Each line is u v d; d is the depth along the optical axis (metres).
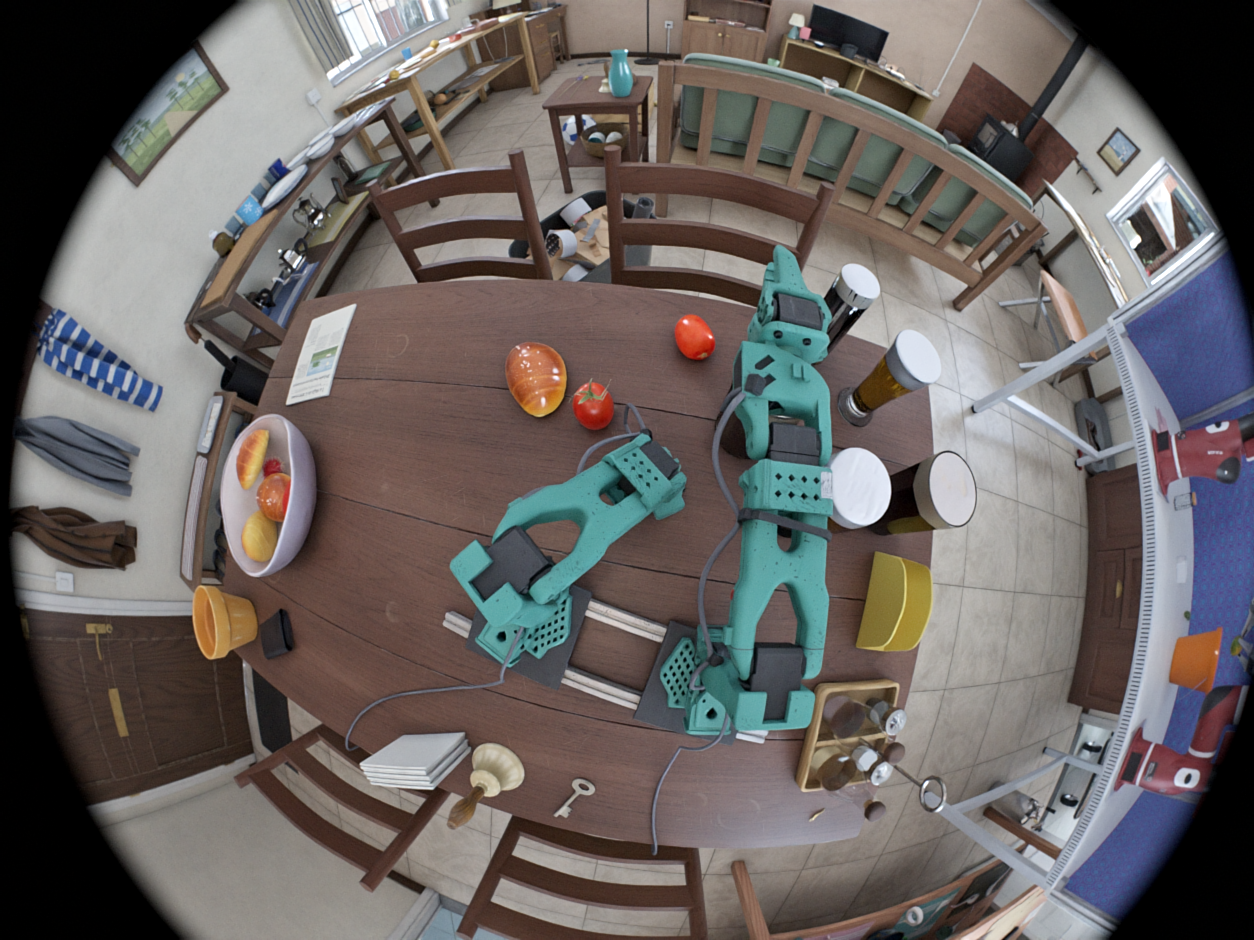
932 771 1.032
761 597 0.203
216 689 0.861
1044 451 1.273
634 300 0.538
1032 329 1.419
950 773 1.020
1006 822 0.743
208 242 0.533
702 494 0.487
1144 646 0.257
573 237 0.842
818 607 0.202
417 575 0.471
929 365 0.333
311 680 0.437
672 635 0.432
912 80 1.322
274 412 0.523
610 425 0.503
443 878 0.956
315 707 0.428
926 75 1.166
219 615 0.340
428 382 0.522
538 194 1.519
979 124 1.328
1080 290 1.199
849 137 0.824
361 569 0.472
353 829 0.977
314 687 0.435
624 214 0.944
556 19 1.469
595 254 0.873
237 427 1.038
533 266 0.702
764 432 0.214
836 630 0.454
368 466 0.499
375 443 0.505
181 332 0.586
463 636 0.457
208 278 0.589
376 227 1.544
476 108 1.821
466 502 0.488
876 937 0.488
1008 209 0.694
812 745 0.398
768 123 0.894
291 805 0.306
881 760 0.355
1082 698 0.880
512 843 0.468
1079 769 0.860
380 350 0.535
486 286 0.550
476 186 0.508
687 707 0.382
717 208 1.482
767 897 0.948
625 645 0.456
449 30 0.948
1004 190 0.630
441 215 1.522
